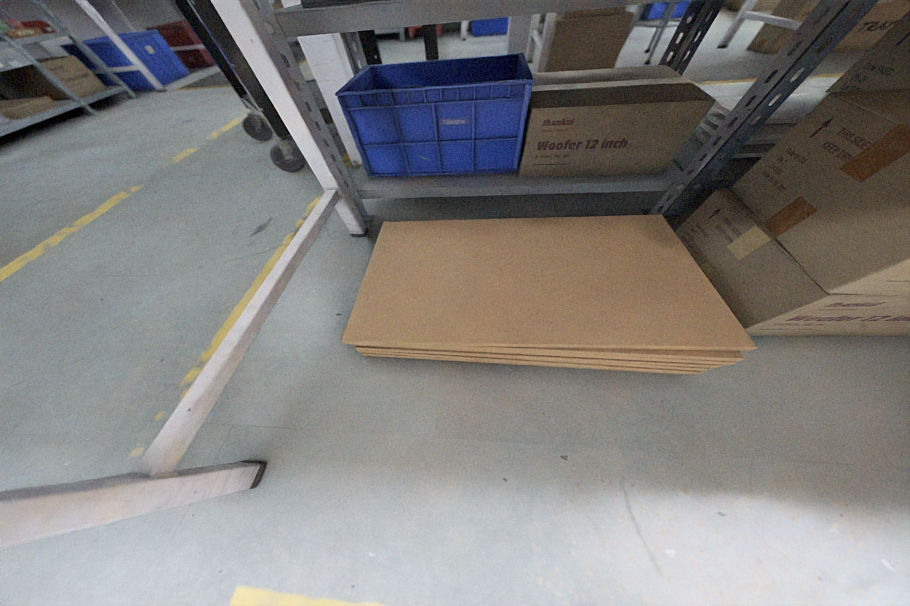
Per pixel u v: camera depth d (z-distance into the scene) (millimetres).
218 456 442
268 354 556
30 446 474
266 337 583
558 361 453
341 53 749
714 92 1275
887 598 300
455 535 360
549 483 387
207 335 598
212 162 1192
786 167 430
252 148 1260
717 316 391
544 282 455
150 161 1252
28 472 448
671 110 537
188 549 371
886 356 463
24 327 653
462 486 392
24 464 456
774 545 332
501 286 456
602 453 405
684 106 529
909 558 318
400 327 420
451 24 2869
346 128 923
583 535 350
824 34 403
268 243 792
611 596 316
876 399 423
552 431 429
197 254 784
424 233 562
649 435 415
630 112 547
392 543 359
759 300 453
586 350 388
